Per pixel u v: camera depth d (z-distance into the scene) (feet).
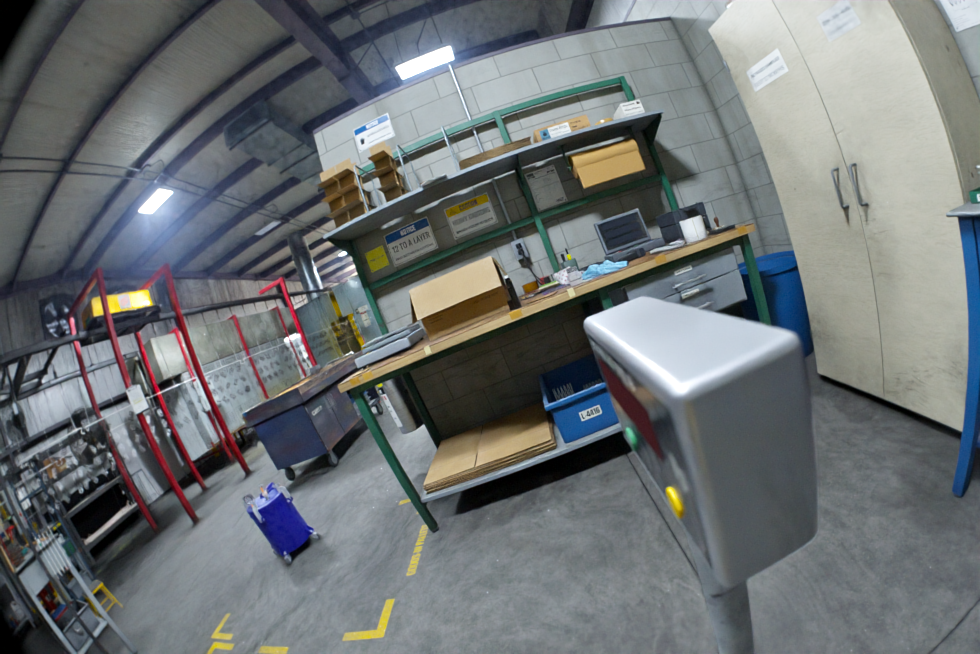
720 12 5.340
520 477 6.469
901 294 3.278
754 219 7.925
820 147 3.629
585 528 4.608
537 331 7.749
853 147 3.139
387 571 4.762
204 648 2.886
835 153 3.445
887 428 3.752
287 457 9.795
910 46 1.765
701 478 0.451
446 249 7.049
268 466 13.043
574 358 7.943
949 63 1.813
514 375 7.845
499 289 5.451
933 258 2.662
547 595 3.655
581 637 2.964
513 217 7.295
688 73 7.143
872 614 1.876
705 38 6.228
